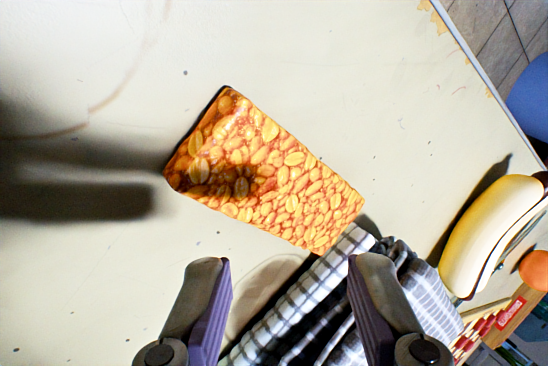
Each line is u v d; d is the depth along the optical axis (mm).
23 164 112
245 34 131
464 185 334
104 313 163
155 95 124
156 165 138
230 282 116
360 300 98
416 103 218
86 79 109
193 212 162
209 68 130
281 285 238
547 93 1945
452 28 199
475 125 281
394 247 226
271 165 153
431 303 230
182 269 177
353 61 170
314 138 182
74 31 101
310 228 195
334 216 203
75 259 140
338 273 226
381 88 192
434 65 208
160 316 186
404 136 230
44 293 140
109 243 145
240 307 223
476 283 365
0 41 93
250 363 228
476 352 2983
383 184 246
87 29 103
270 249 210
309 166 168
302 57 151
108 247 145
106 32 106
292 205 176
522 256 710
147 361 78
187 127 138
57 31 99
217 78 134
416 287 212
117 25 107
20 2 92
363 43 167
